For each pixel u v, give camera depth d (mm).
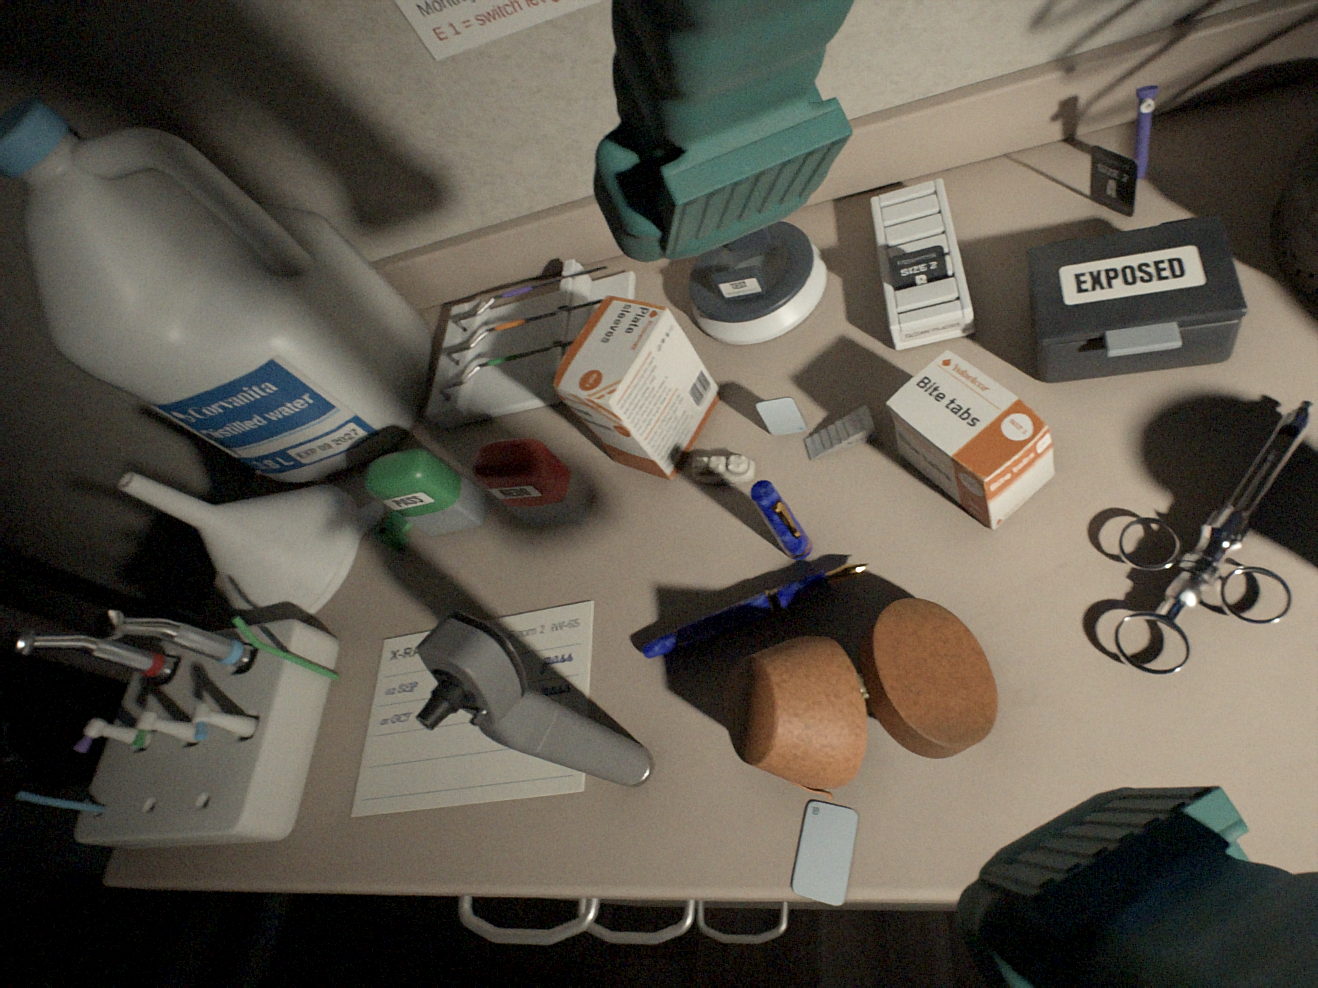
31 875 1560
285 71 489
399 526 533
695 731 394
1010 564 381
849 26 458
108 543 1117
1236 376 387
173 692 484
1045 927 125
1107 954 117
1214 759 313
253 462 568
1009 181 501
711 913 1156
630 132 160
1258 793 303
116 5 454
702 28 108
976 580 383
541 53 476
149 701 488
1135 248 395
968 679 340
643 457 460
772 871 350
